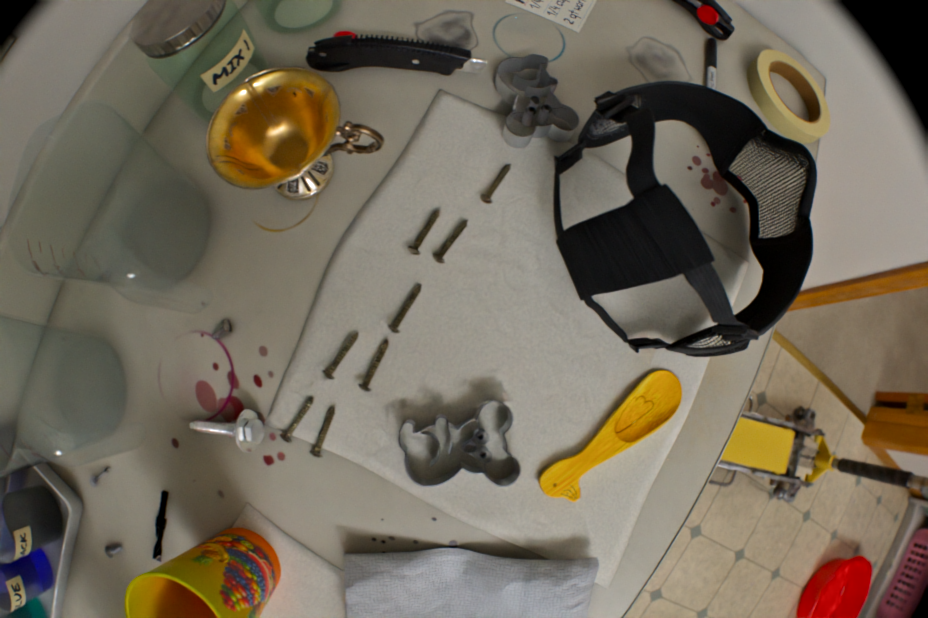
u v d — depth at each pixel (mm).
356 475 355
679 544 1254
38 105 233
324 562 352
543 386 355
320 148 276
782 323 1267
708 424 355
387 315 356
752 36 363
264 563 322
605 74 361
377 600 324
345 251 357
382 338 356
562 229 334
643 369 355
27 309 319
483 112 359
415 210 357
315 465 355
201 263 358
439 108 359
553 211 357
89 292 358
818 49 337
